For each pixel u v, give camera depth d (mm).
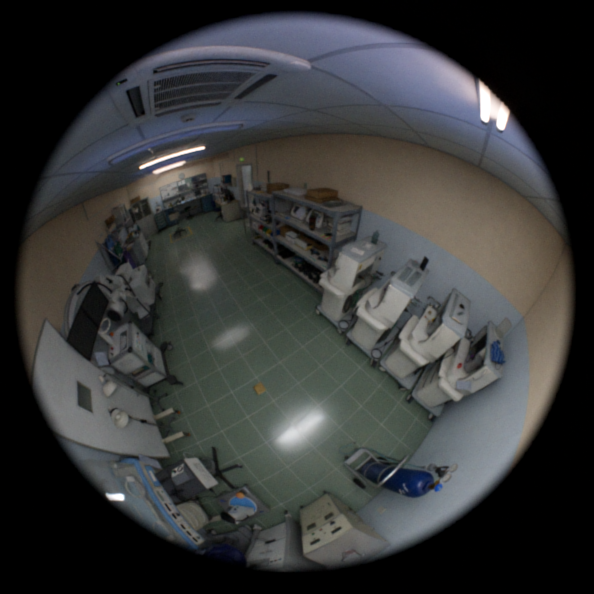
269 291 3303
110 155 470
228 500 771
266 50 125
